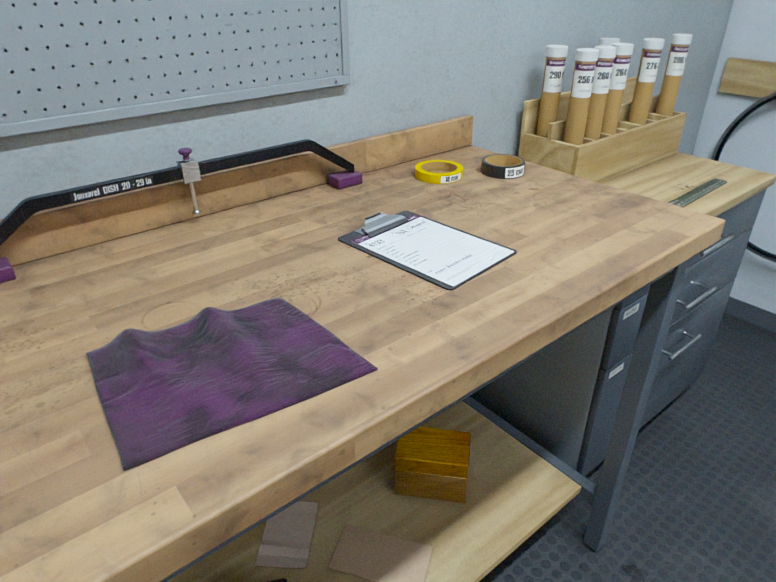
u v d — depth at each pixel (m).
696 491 1.580
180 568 0.462
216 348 0.650
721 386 1.967
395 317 0.716
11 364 0.636
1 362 0.640
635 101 1.539
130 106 0.859
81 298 0.760
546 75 1.385
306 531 1.244
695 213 1.001
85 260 0.857
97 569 0.421
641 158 1.577
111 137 0.877
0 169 0.801
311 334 0.680
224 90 0.945
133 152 0.906
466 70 1.301
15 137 0.797
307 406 0.574
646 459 1.682
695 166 1.603
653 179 1.510
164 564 0.448
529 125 1.470
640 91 1.519
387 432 0.574
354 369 0.621
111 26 0.806
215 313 0.694
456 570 1.166
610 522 1.378
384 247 0.881
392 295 0.763
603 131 1.478
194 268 0.833
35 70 0.769
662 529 1.476
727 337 2.220
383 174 1.193
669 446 1.726
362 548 1.207
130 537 0.444
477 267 0.822
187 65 0.892
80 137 0.849
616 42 1.470
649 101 1.532
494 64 1.351
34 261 0.855
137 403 0.574
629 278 0.810
